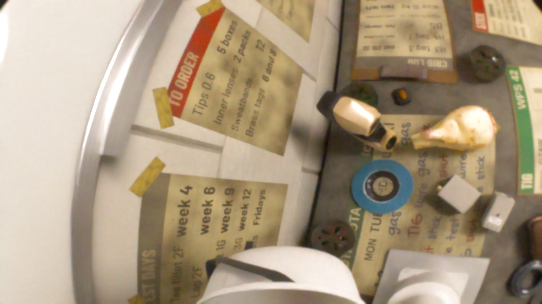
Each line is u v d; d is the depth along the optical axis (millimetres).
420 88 475
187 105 303
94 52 196
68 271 187
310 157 549
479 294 326
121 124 186
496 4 369
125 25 213
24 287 143
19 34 130
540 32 305
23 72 145
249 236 416
